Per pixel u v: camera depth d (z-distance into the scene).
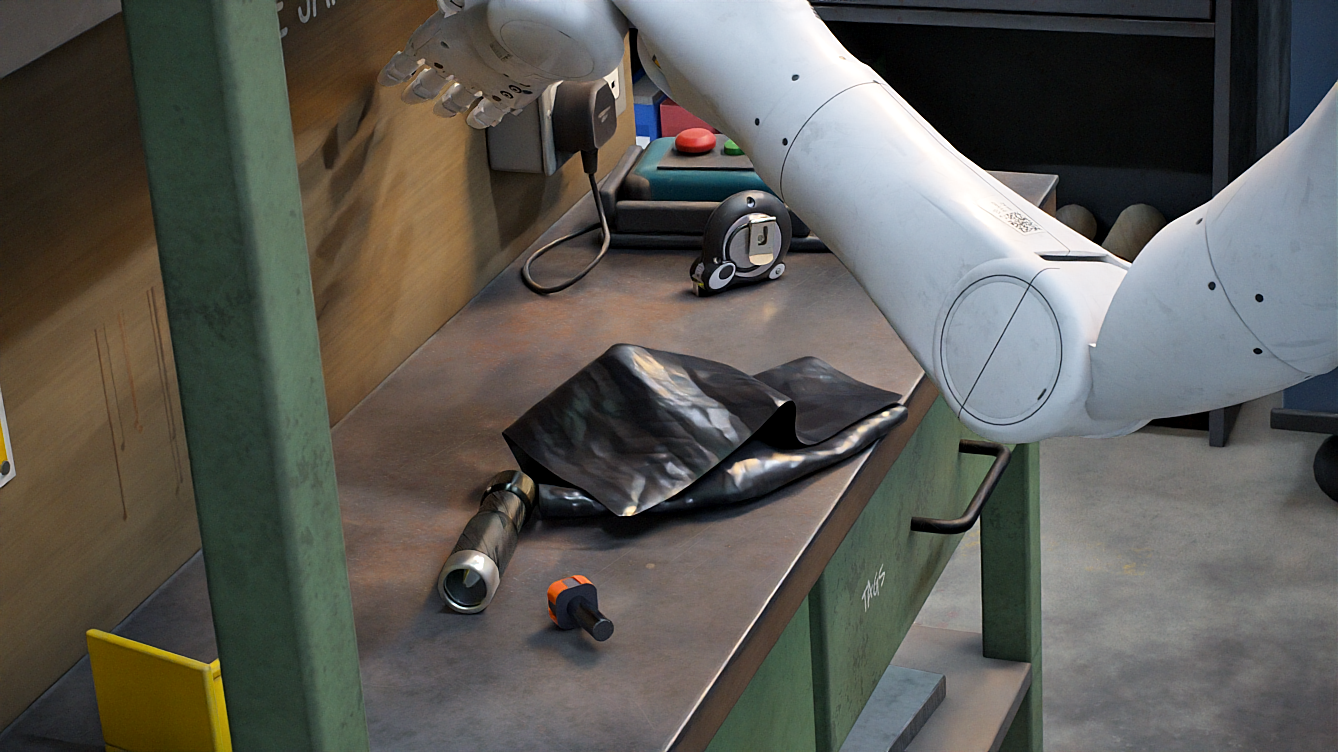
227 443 0.998
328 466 1.028
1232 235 1.215
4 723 1.419
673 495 1.587
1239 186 1.227
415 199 1.816
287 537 1.007
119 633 1.508
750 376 1.647
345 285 1.733
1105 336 1.265
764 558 1.540
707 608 1.492
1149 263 1.253
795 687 1.602
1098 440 3.672
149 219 1.509
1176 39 3.922
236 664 1.039
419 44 1.647
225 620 1.032
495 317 1.883
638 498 1.576
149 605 1.535
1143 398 1.271
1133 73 3.965
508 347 1.835
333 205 1.709
